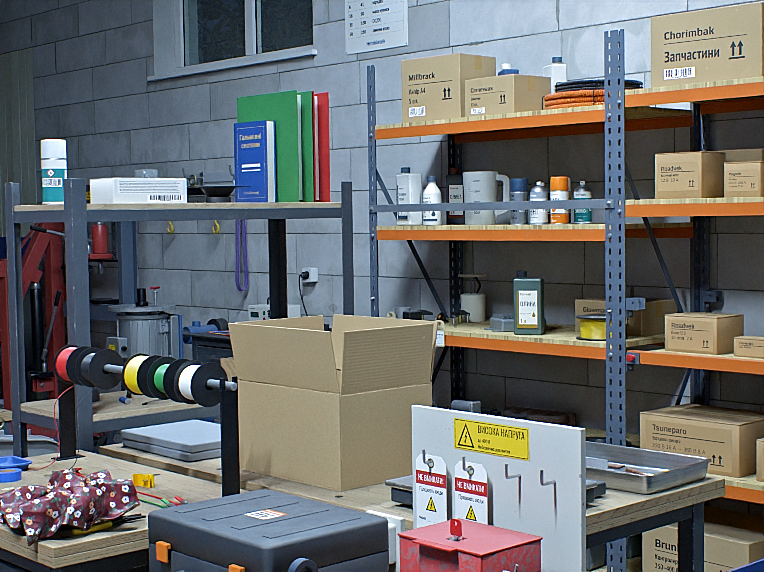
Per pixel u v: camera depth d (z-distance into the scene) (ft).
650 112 14.537
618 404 14.042
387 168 19.075
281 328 8.624
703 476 8.566
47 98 26.554
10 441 16.192
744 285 14.749
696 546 8.582
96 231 23.415
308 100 11.878
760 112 14.482
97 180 10.705
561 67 15.899
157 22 23.561
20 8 27.223
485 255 17.713
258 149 11.969
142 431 10.088
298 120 11.952
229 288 22.174
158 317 20.802
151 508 7.969
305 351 8.489
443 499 6.823
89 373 9.120
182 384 8.300
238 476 8.196
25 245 27.368
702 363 13.250
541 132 16.744
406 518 7.606
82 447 10.236
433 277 18.480
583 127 16.234
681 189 13.571
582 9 16.264
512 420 6.498
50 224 25.077
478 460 6.687
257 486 8.656
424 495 6.929
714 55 13.275
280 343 8.671
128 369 8.769
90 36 25.162
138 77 23.963
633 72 15.737
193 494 8.358
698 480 8.554
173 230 22.988
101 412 10.462
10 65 27.694
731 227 14.836
